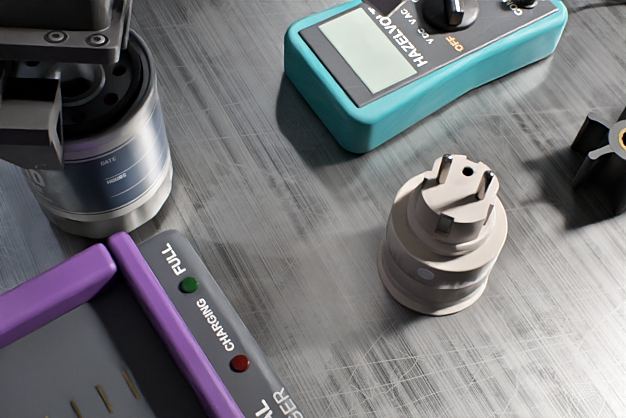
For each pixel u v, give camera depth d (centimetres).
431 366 40.3
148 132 37.8
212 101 48.0
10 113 30.7
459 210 36.5
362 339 40.9
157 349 36.0
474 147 47.0
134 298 37.2
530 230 44.4
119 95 36.6
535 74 50.0
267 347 40.5
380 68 45.1
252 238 43.5
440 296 40.5
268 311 41.4
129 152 37.3
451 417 39.1
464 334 41.2
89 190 38.1
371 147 45.9
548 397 39.7
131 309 36.9
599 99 49.2
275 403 35.0
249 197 44.8
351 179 45.6
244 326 37.1
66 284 35.6
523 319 41.8
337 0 52.4
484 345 41.0
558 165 46.6
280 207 44.5
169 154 42.5
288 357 40.2
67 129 35.0
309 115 47.7
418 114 46.5
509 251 43.7
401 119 45.6
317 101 46.2
